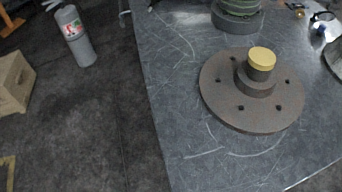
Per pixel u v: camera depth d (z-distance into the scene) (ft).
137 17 2.238
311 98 1.359
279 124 1.194
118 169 4.042
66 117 4.973
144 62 1.748
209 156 1.201
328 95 1.354
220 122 1.311
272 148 1.176
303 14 1.983
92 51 5.981
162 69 1.674
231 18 1.800
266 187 1.036
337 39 1.489
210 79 1.461
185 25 2.036
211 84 1.432
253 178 1.082
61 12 4.537
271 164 1.115
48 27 8.326
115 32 7.057
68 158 4.258
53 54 6.809
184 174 1.150
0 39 8.909
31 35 8.202
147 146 4.312
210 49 1.772
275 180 1.051
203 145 1.248
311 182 3.354
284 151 1.151
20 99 4.909
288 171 1.069
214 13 1.884
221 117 1.278
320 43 1.744
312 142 1.151
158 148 4.262
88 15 8.294
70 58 6.478
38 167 4.140
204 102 1.390
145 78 1.632
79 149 4.384
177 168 1.176
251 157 1.162
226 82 1.424
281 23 1.975
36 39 7.827
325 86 1.411
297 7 2.174
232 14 1.815
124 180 3.889
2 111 4.902
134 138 4.454
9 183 3.868
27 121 5.021
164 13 2.230
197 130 1.315
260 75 1.231
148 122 4.669
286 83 1.368
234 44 1.792
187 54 1.757
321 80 1.452
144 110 4.878
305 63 1.584
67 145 4.468
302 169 1.058
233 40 1.828
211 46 1.796
